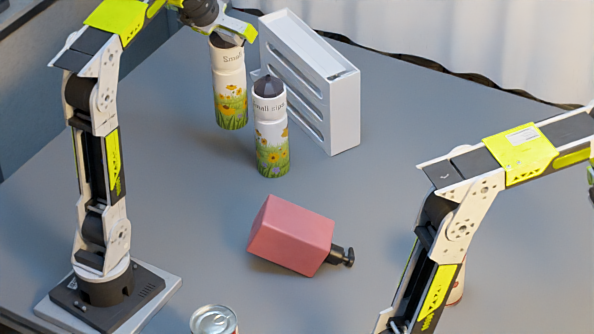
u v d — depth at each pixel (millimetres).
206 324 1763
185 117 2330
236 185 2167
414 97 2356
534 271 1971
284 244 1931
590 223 2057
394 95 2363
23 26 2966
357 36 2496
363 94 2369
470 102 2337
